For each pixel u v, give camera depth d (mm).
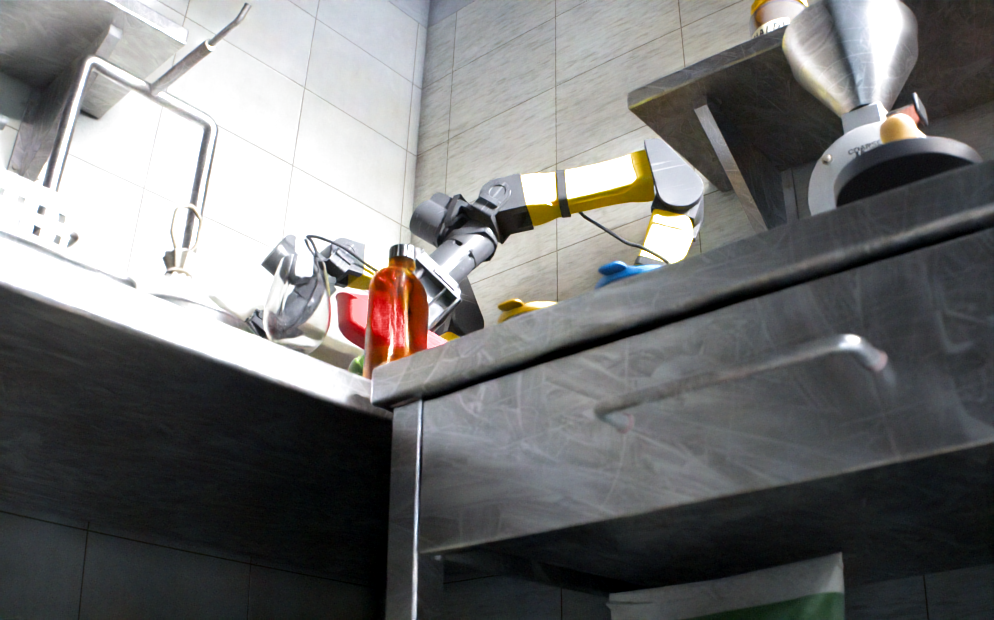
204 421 929
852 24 991
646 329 759
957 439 584
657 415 725
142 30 1272
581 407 770
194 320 780
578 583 1013
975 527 853
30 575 1235
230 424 940
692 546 885
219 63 1700
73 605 1280
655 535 837
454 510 823
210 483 1138
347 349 1846
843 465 626
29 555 1240
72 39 1270
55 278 676
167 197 1556
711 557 936
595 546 873
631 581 1049
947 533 872
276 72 1821
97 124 1457
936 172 705
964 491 729
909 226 622
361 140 1994
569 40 1934
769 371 632
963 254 611
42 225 779
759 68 1286
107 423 926
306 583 1646
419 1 2261
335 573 1706
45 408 879
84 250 1404
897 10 1001
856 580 1095
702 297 710
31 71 1324
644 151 1325
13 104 1329
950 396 594
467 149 2031
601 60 1860
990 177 595
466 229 1319
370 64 2064
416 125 2158
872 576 1074
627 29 1841
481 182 1973
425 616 831
